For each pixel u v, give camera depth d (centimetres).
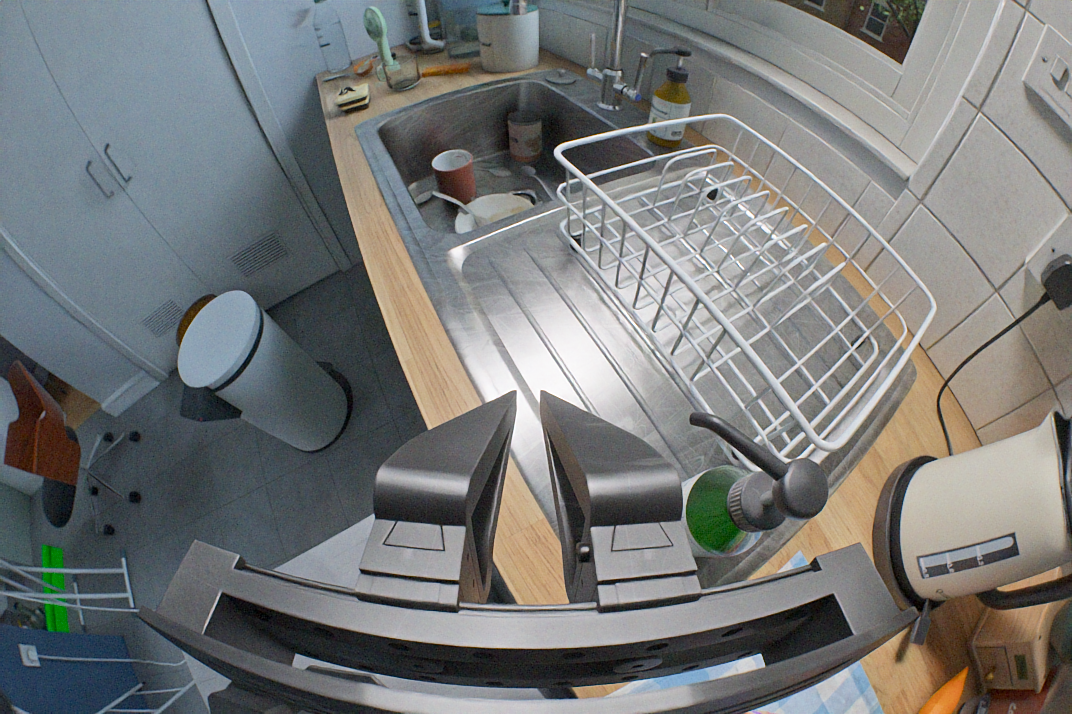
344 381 134.7
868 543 25.7
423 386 35.1
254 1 56.3
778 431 23.0
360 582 5.5
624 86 55.2
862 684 18.3
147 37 41.0
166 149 73.1
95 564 82.7
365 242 45.0
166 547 96.8
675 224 46.2
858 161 35.2
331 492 114.9
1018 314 20.0
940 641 17.8
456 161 70.0
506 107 73.5
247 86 76.7
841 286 40.9
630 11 55.7
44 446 55.4
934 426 30.8
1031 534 8.9
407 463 7.4
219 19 53.2
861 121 35.0
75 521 90.5
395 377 136.3
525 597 26.1
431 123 68.4
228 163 93.5
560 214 46.6
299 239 137.0
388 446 123.5
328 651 5.9
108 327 96.2
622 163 61.3
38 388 58.4
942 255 28.8
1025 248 16.8
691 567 5.9
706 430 33.0
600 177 69.0
